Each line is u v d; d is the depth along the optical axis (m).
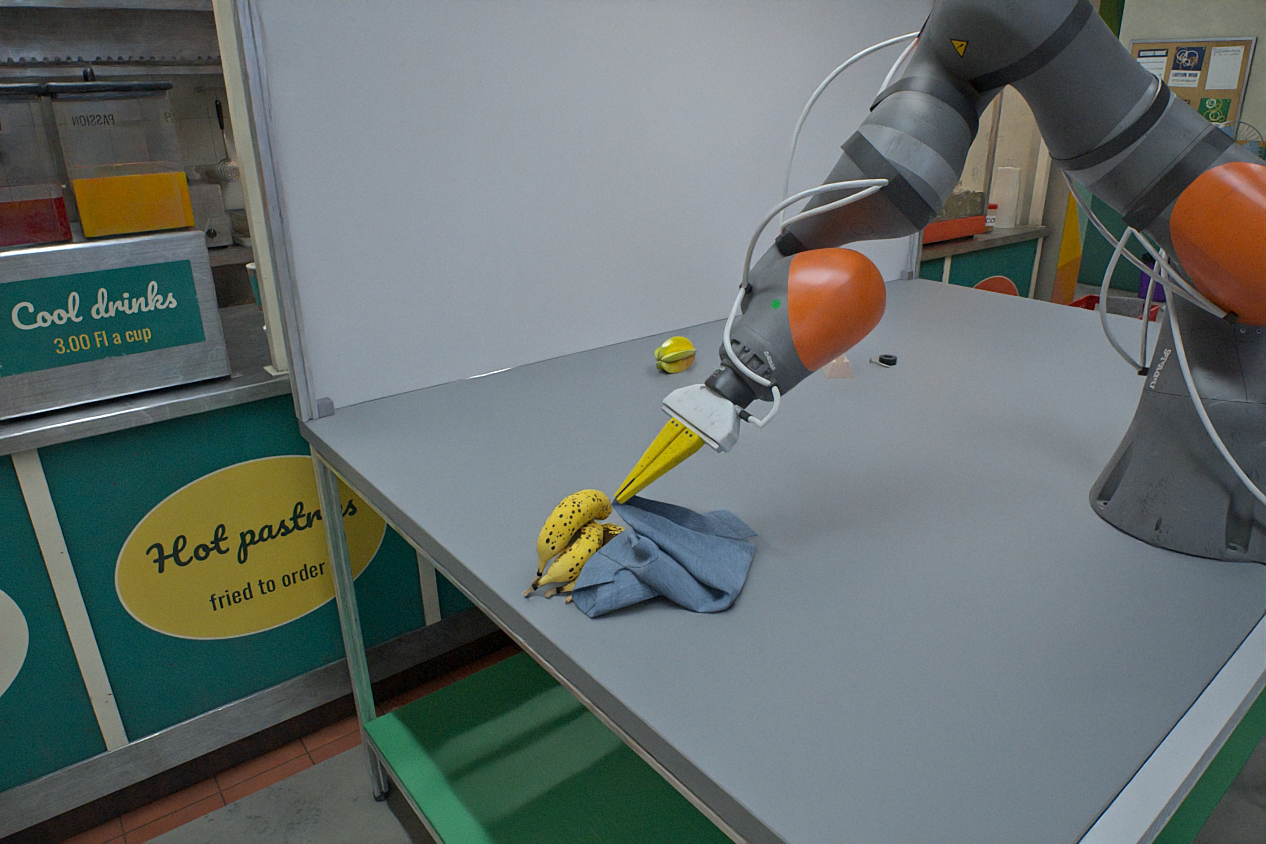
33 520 1.437
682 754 0.699
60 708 1.563
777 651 0.827
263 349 1.822
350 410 1.487
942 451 1.288
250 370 1.679
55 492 1.454
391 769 1.584
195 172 3.533
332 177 1.374
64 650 1.538
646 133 1.756
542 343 1.744
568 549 0.924
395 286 1.501
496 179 1.566
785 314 0.931
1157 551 0.994
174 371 1.541
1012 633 0.847
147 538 1.577
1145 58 5.886
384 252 1.469
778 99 1.973
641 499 0.975
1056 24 0.847
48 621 1.506
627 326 1.879
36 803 1.573
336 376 1.479
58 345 1.409
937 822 0.625
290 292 1.363
